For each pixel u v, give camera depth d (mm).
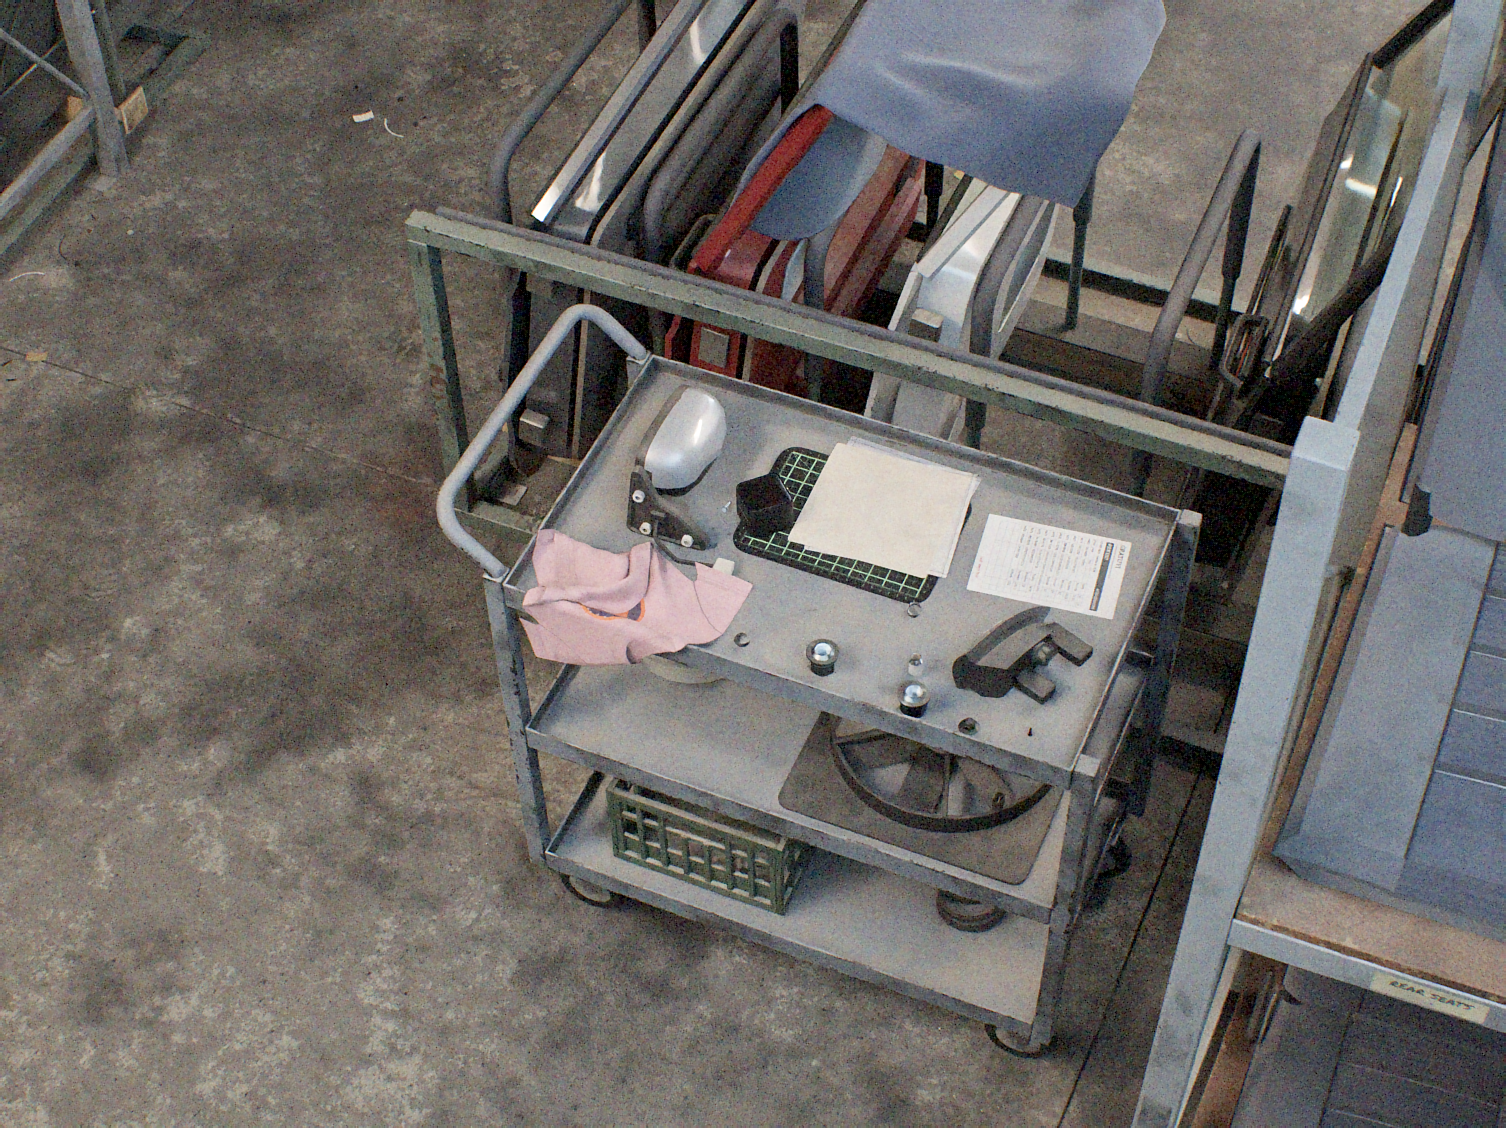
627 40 5604
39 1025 3880
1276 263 4276
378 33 5653
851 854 3481
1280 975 3767
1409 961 2437
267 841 4125
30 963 3961
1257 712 2231
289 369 4896
